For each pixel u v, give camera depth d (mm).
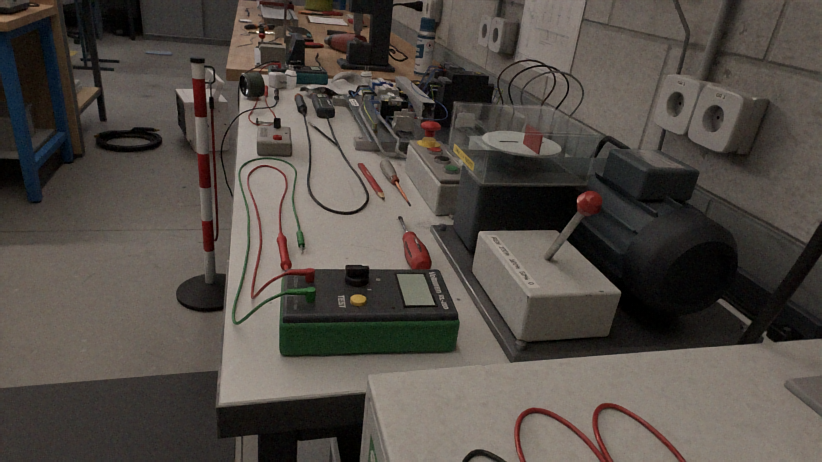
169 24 7169
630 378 454
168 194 3077
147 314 2104
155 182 3203
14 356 1836
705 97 835
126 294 2204
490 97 1373
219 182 3304
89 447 1545
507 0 1581
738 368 483
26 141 2677
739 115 779
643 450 385
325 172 1083
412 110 1388
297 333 572
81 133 3395
